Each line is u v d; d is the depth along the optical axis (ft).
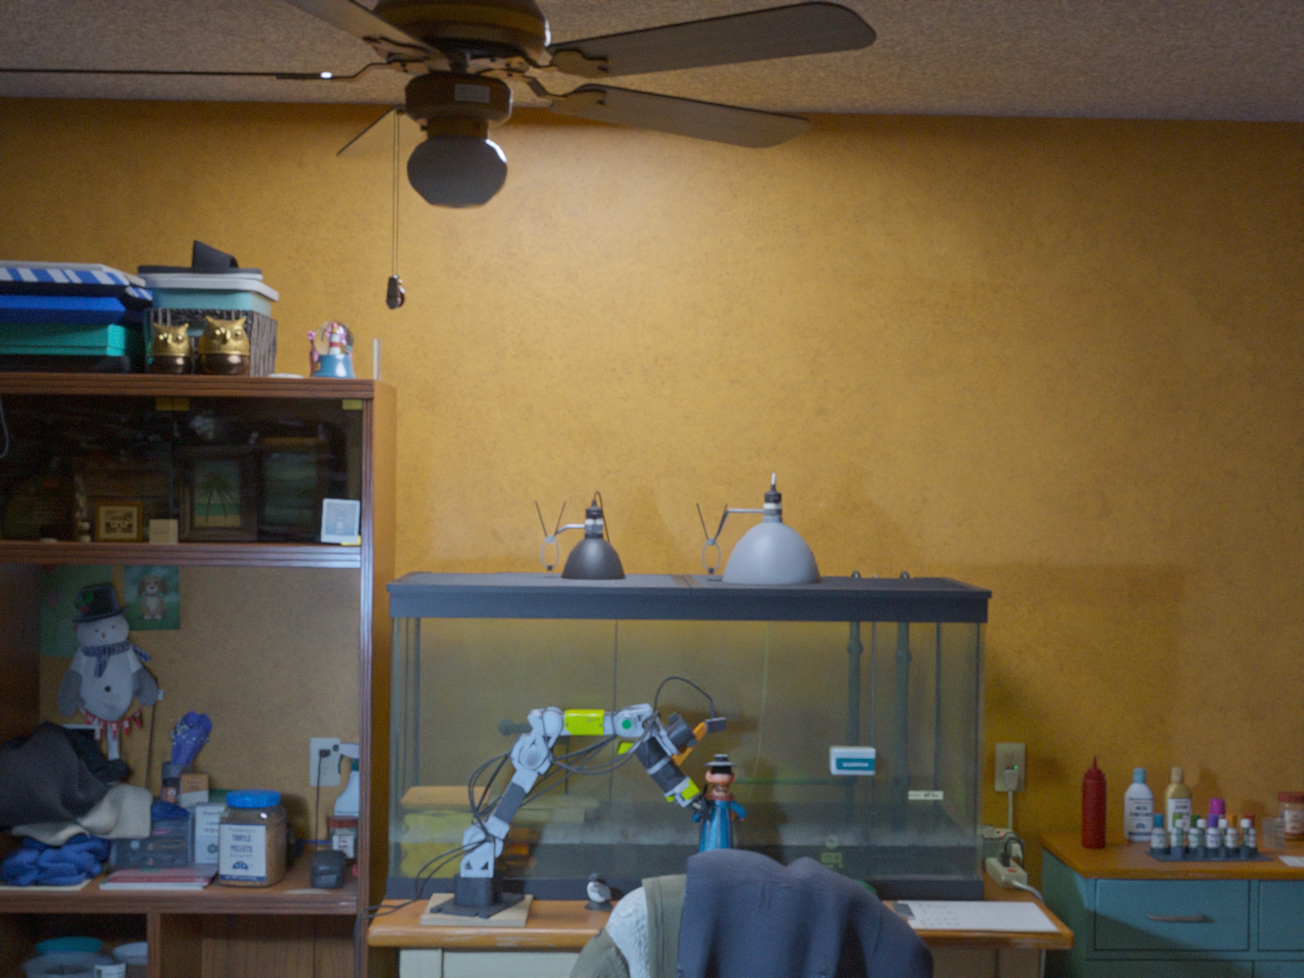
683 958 10.493
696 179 14.121
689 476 14.148
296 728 14.074
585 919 11.765
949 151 14.181
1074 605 14.258
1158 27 11.355
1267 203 14.267
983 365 14.211
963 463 14.215
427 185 8.511
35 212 13.961
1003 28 11.431
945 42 11.820
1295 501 14.304
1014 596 14.242
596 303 14.108
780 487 14.172
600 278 14.106
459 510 14.094
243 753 14.064
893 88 13.243
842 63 12.461
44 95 13.890
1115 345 14.242
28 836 12.861
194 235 14.002
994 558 14.233
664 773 11.731
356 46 12.146
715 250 14.132
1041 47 11.923
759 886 10.602
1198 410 14.270
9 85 13.540
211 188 14.001
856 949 10.675
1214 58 12.170
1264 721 14.318
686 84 13.199
